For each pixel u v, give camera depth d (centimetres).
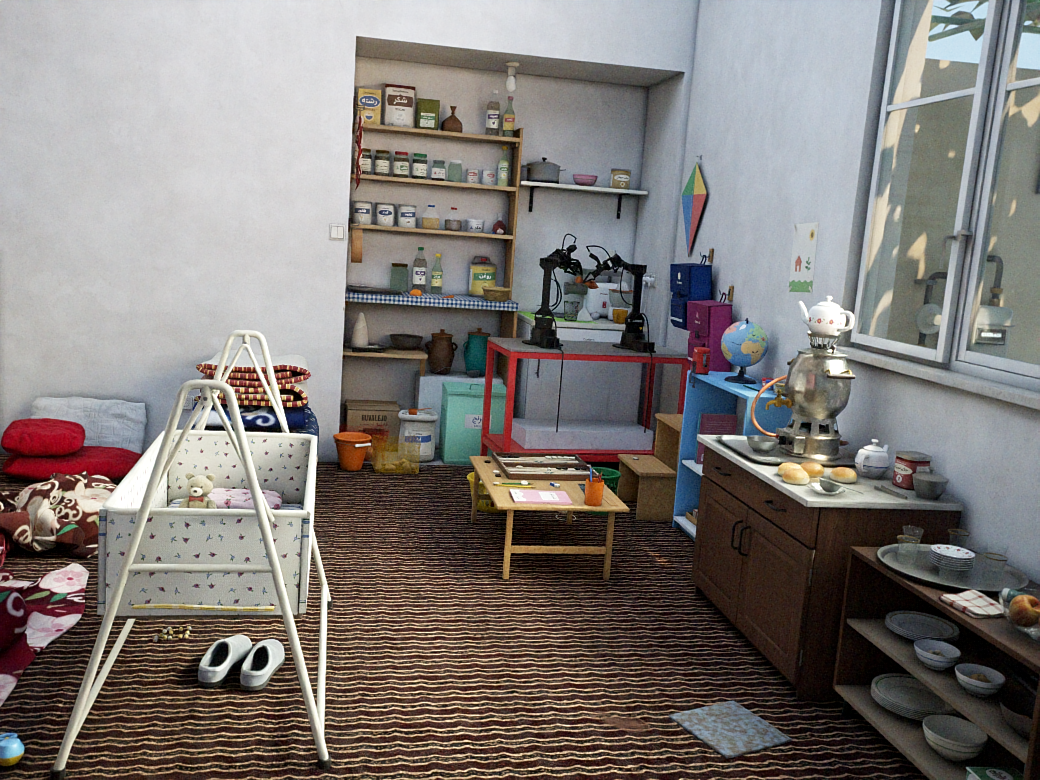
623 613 357.2
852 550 284.9
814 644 296.7
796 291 413.0
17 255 501.7
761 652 331.1
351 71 515.7
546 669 306.7
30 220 500.1
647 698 292.5
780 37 439.9
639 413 600.0
